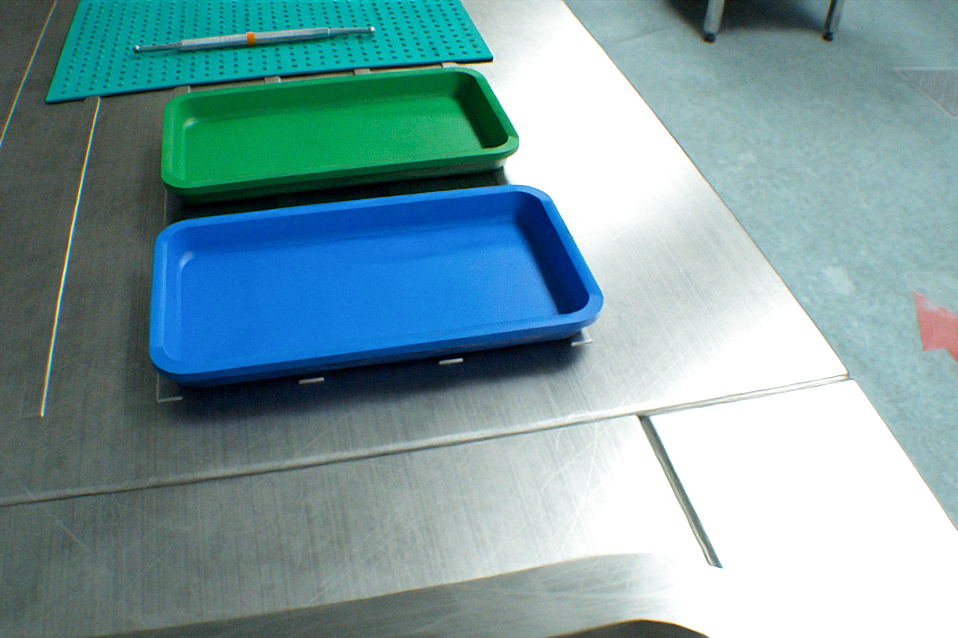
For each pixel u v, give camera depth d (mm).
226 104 477
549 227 399
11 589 260
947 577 282
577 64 557
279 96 483
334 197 432
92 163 447
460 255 397
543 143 480
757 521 299
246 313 361
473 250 401
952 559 288
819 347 368
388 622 263
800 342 370
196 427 318
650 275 399
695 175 465
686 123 2344
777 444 326
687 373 353
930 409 1585
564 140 484
